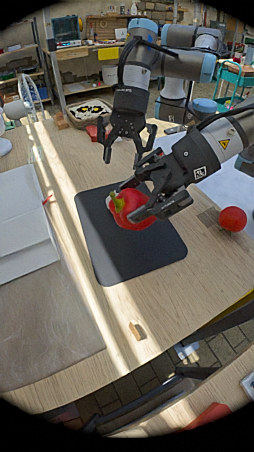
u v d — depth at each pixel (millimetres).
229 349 900
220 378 257
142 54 349
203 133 276
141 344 318
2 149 680
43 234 432
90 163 648
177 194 276
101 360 302
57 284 387
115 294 374
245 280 387
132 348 314
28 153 695
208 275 397
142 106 389
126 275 394
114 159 661
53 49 1111
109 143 440
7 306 356
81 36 2740
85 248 440
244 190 654
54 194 554
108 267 405
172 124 2426
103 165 640
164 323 340
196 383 812
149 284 387
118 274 396
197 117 643
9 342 314
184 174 290
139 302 364
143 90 375
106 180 591
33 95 2691
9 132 813
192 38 483
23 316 345
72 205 526
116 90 386
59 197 546
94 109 834
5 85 2747
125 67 364
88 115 821
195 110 650
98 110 830
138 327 336
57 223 487
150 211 299
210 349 910
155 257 419
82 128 788
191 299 366
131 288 382
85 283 389
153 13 2893
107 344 318
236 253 428
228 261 416
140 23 326
